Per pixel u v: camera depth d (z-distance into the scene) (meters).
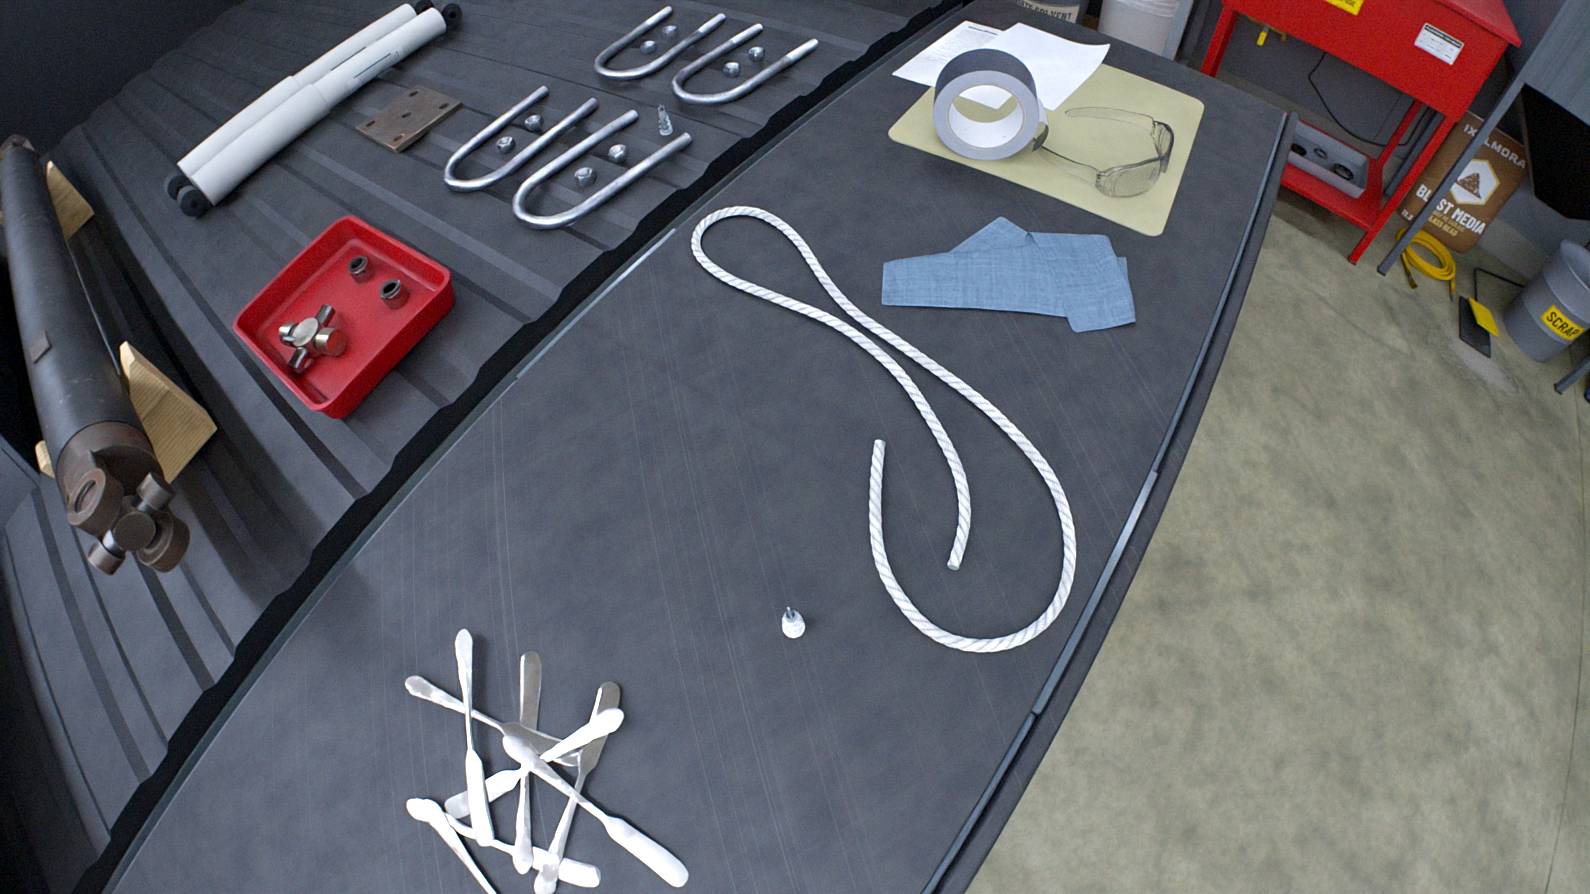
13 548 0.464
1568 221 1.675
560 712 0.421
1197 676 1.291
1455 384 1.668
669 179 0.689
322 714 0.411
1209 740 1.225
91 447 0.335
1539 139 1.284
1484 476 1.510
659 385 0.547
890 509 0.493
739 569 0.471
